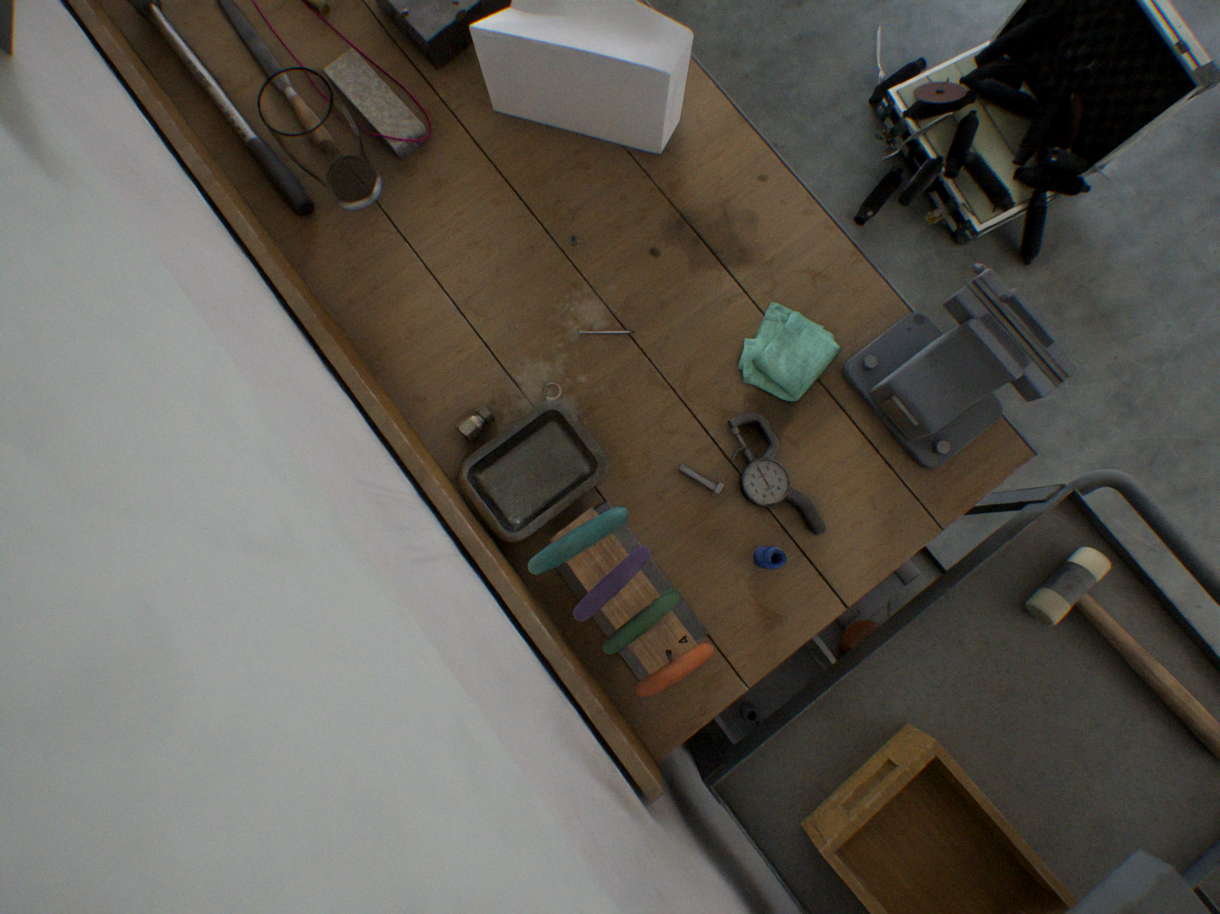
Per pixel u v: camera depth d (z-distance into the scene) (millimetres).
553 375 790
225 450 289
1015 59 1665
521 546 762
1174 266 1690
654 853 554
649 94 724
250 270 691
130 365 263
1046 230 1704
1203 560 796
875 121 1748
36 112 367
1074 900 681
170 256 477
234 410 330
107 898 118
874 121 1748
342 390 696
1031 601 770
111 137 554
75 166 365
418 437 769
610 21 698
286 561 269
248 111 839
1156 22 1342
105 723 142
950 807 748
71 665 144
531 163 828
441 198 822
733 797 761
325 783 195
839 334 796
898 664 781
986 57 1624
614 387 788
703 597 753
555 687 644
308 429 492
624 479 772
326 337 704
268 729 188
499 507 764
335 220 818
